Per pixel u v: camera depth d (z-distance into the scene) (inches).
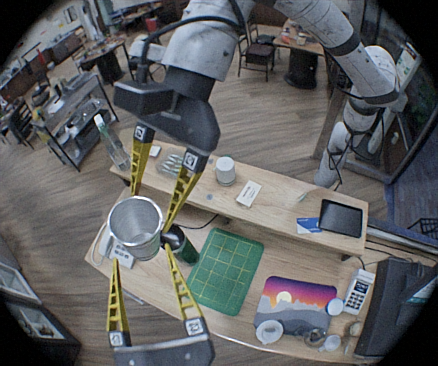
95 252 32.79
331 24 7.81
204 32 6.98
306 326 23.74
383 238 27.96
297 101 105.18
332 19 7.55
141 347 6.98
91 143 97.21
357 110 16.64
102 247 31.01
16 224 80.37
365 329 20.33
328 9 7.16
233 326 25.36
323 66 127.32
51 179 93.82
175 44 7.40
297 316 24.83
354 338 20.91
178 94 8.32
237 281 28.83
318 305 25.16
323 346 20.62
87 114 92.14
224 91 113.98
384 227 27.06
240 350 50.29
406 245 26.16
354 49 8.65
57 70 200.57
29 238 75.47
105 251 30.87
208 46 7.23
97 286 63.81
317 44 89.03
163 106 7.39
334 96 57.78
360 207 26.11
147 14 192.00
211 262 30.73
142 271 30.74
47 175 95.93
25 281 61.76
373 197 71.73
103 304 60.13
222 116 102.42
